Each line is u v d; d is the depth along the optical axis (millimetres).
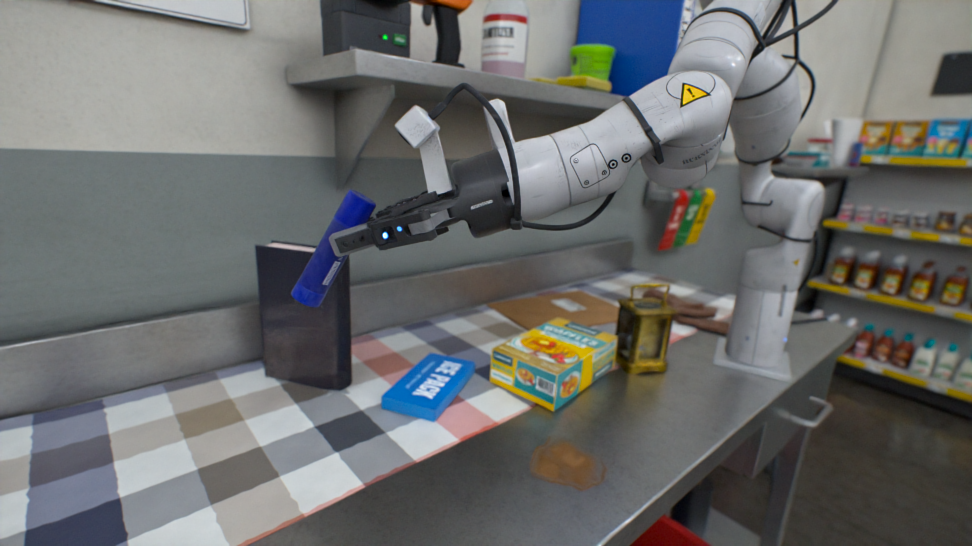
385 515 489
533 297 1189
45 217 611
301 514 484
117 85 626
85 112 612
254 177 758
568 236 1326
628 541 510
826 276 3026
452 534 470
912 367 2588
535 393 705
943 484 1946
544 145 414
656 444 630
